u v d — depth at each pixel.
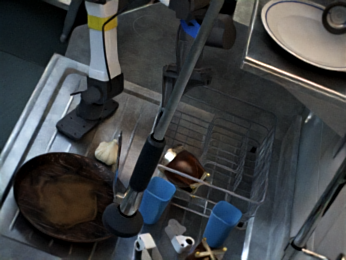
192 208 2.110
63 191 2.007
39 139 2.113
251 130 2.398
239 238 2.088
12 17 3.896
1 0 3.963
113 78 2.137
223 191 2.005
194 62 1.338
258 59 1.719
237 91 2.335
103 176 2.077
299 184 2.094
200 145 2.293
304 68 1.749
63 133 2.156
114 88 2.130
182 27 1.911
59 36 3.906
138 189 1.505
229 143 2.338
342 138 1.847
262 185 2.246
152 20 2.248
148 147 1.447
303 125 2.301
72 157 2.074
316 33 1.855
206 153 2.277
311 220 1.486
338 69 1.750
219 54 2.275
